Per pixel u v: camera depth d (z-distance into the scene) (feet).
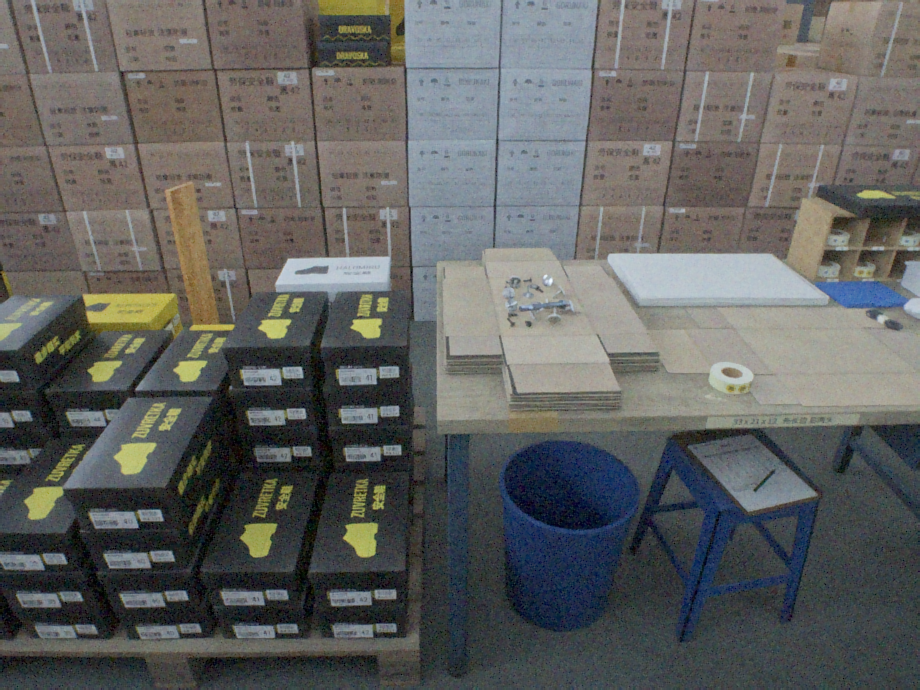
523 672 4.986
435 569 5.930
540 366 3.927
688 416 3.700
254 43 8.471
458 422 3.661
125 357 5.425
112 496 3.964
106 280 10.124
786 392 3.907
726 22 8.579
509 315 4.529
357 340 4.902
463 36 8.517
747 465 5.021
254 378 4.933
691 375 4.101
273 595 4.442
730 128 9.267
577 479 5.718
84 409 5.025
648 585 5.762
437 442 7.690
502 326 4.419
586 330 4.372
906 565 5.929
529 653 5.140
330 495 5.026
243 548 4.516
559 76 8.817
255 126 9.052
